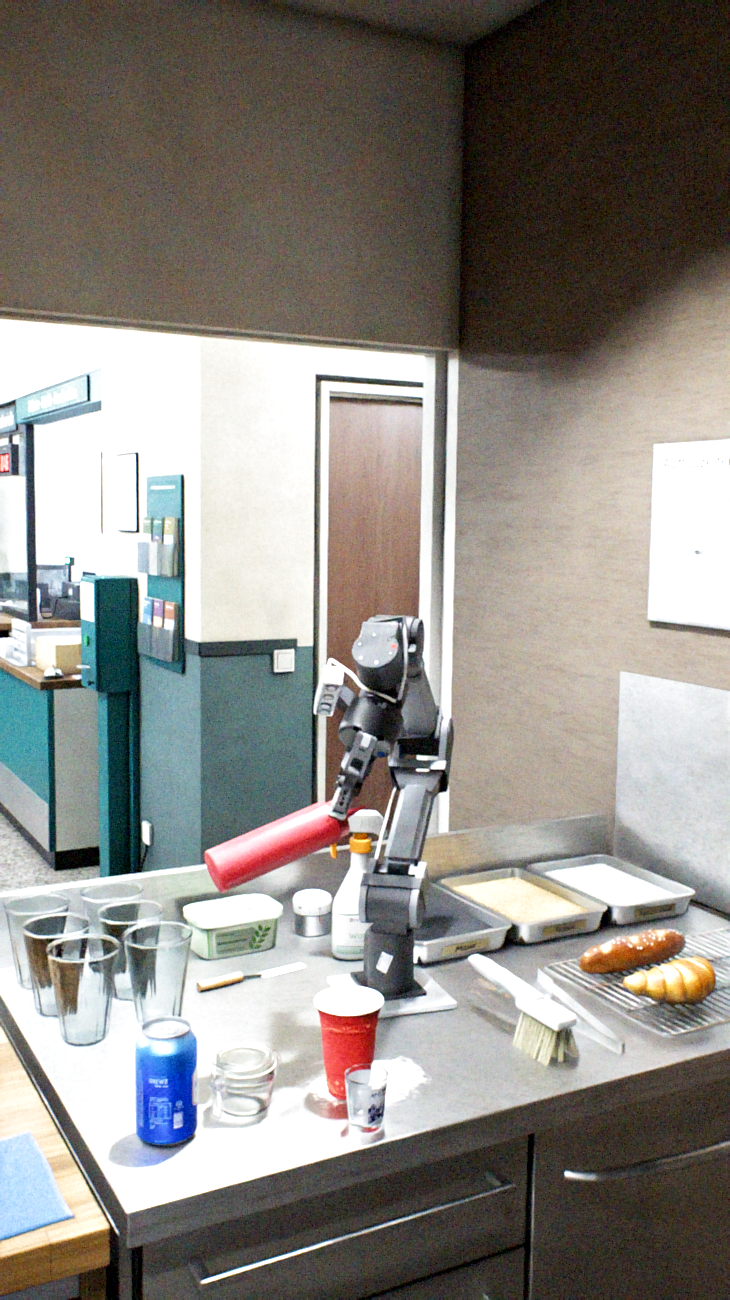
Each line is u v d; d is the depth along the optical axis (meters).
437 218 2.624
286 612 4.363
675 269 2.072
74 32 2.219
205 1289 1.168
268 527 4.294
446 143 2.615
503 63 2.490
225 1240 1.220
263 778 4.388
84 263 2.272
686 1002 1.595
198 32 2.330
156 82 2.301
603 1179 1.427
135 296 2.325
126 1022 1.565
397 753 1.802
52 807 5.244
